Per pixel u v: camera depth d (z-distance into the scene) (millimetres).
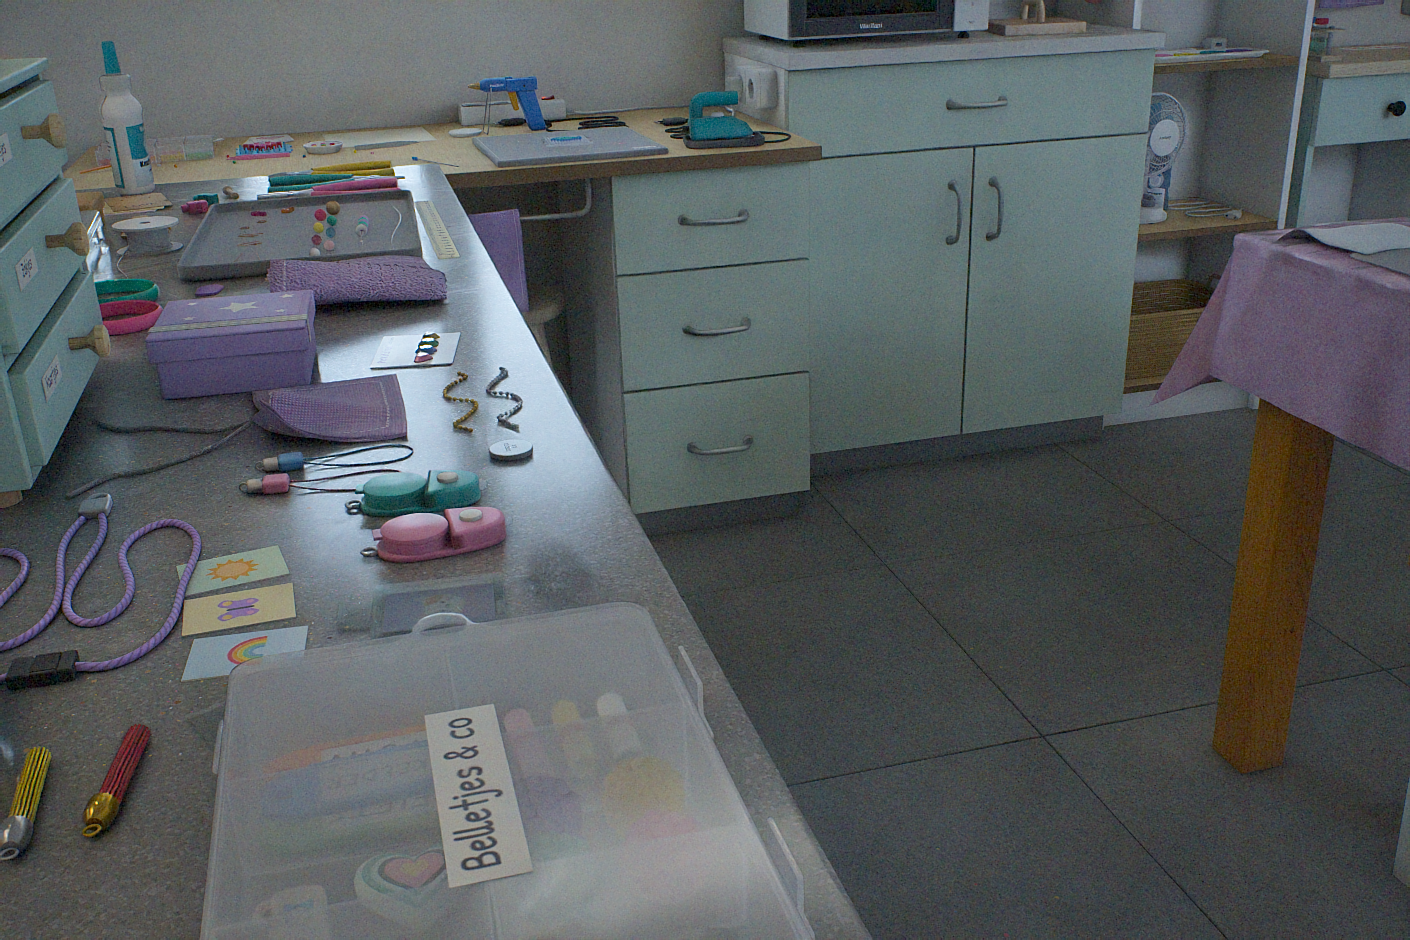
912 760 1934
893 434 2864
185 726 408
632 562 504
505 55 2793
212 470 604
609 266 2431
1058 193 2760
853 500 2801
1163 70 2843
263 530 541
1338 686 2081
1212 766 1898
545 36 2801
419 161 2333
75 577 500
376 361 746
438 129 2701
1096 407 2978
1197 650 2194
